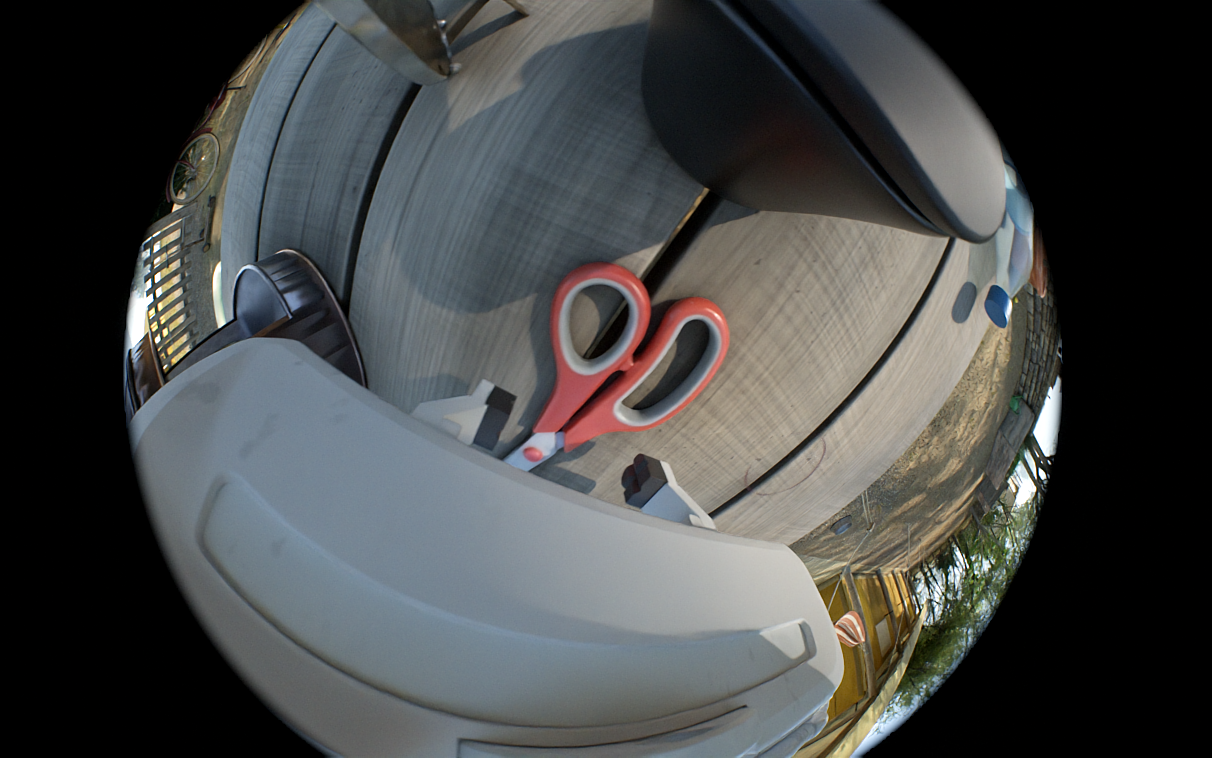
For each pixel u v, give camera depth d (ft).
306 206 0.308
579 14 0.169
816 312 0.355
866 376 0.415
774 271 0.337
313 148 0.245
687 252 0.344
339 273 0.382
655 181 0.300
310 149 0.244
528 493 0.183
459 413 0.255
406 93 0.231
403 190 0.313
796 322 0.369
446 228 0.345
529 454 0.497
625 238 0.341
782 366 0.408
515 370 0.454
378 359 0.470
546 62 0.219
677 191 0.303
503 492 0.172
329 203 0.312
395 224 0.340
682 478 0.552
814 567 6.490
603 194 0.315
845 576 6.700
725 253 0.336
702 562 0.200
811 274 0.329
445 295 0.397
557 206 0.326
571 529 0.174
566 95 0.247
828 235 0.295
